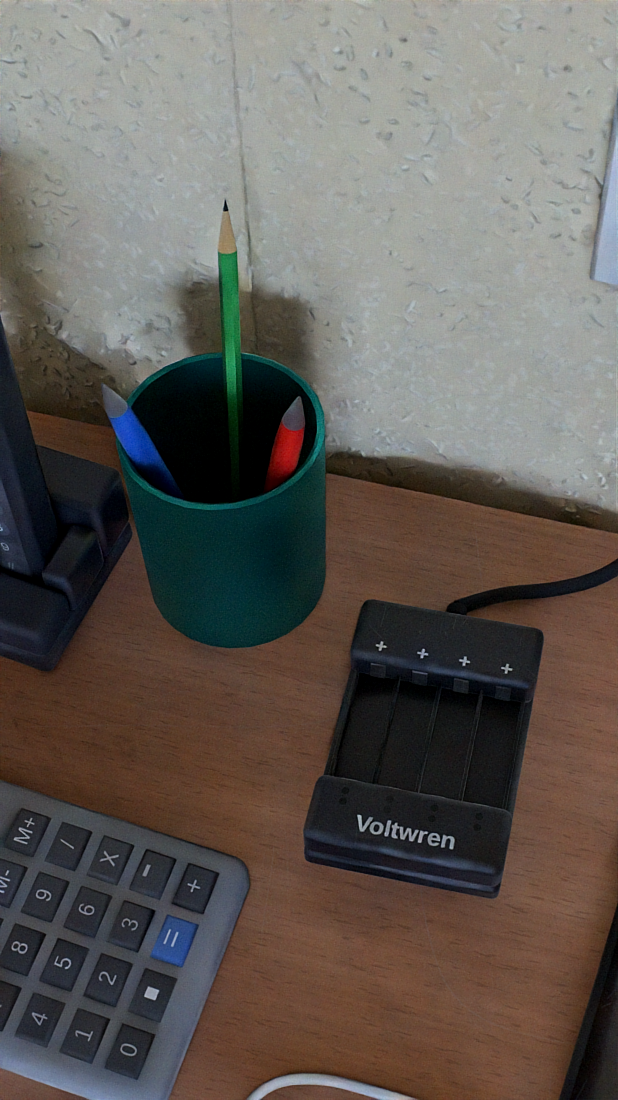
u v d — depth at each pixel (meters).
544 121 0.508
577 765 0.581
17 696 0.605
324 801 0.543
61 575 0.597
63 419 0.696
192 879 0.538
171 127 0.558
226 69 0.528
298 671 0.610
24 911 0.530
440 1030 0.518
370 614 0.592
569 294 0.569
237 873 0.543
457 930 0.541
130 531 0.645
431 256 0.573
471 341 0.604
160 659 0.615
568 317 0.578
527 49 0.487
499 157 0.526
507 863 0.557
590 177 0.521
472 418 0.642
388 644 0.584
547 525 0.652
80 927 0.526
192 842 0.565
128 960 0.522
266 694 0.603
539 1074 0.508
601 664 0.609
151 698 0.603
